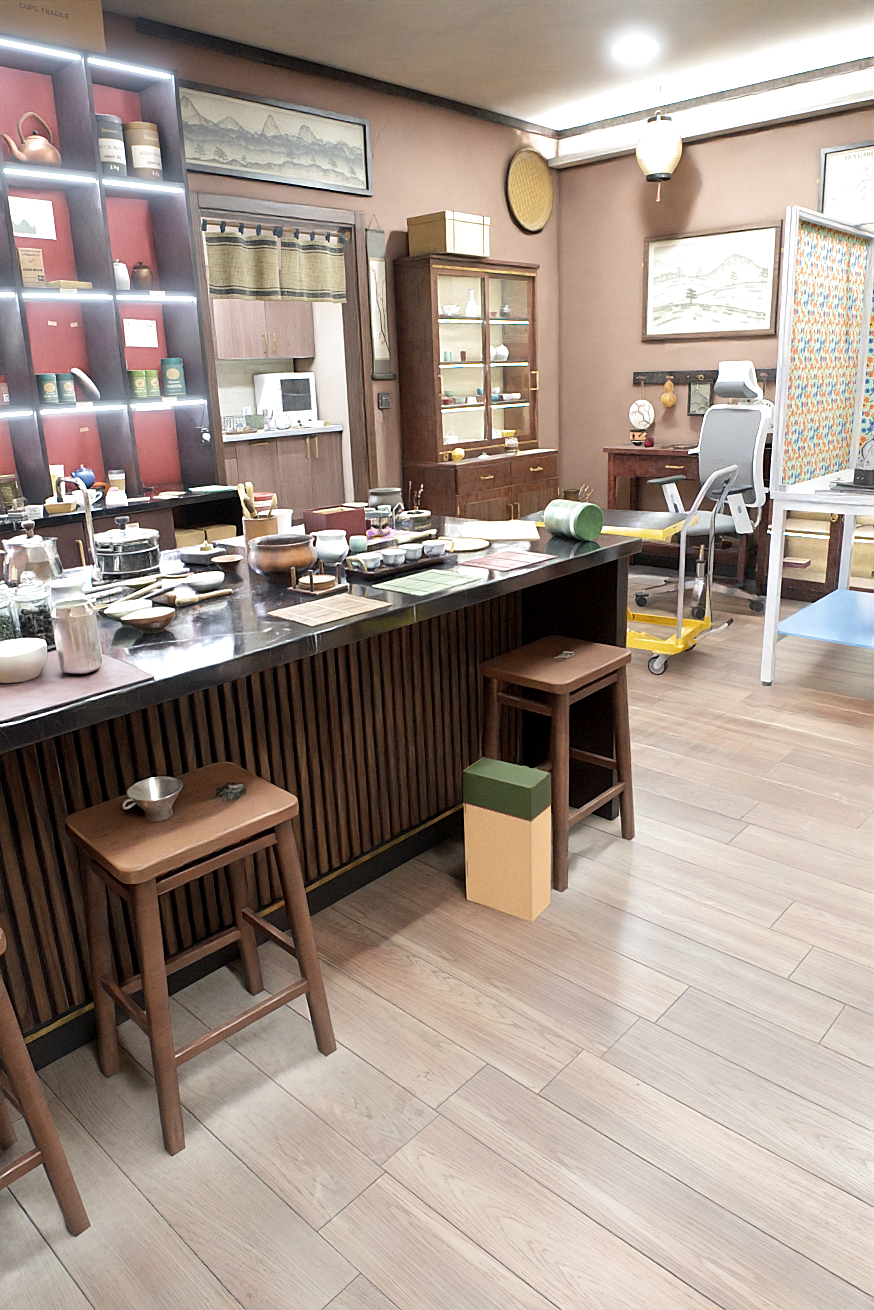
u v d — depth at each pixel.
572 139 5.502
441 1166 1.480
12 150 3.121
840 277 3.585
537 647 2.394
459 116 4.928
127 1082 1.686
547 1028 1.791
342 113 4.355
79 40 3.144
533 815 2.063
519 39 3.961
